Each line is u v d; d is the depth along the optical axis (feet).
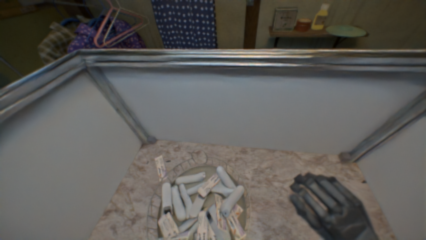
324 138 2.334
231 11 3.142
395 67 1.288
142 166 2.667
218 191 2.086
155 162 2.709
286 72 1.593
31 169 1.393
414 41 3.026
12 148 1.267
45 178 1.500
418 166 1.655
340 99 1.758
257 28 3.300
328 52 1.354
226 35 3.511
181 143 2.968
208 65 1.510
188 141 2.960
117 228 2.047
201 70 1.712
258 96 1.885
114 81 2.018
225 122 2.361
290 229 1.943
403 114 1.740
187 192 2.198
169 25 2.345
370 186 2.226
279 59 1.369
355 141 2.289
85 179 1.902
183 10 2.158
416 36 2.961
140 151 2.888
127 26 3.050
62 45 2.558
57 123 1.572
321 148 2.544
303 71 1.560
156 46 3.998
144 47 3.488
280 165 2.548
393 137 1.932
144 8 3.361
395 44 3.115
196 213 1.815
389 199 1.943
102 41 2.372
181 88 1.954
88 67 1.734
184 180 2.284
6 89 1.195
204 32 2.356
